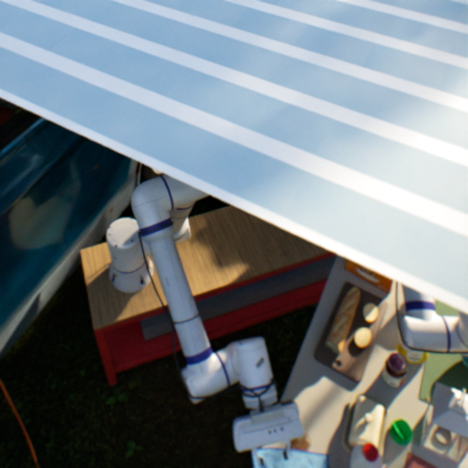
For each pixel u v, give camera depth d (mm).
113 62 1207
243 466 2150
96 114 1059
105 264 2419
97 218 2710
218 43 1273
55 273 2497
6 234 2129
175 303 1656
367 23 1350
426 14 1388
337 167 945
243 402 2355
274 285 2559
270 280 2577
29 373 2513
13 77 1159
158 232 1694
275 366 2477
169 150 978
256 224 2558
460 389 1717
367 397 1706
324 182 916
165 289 1677
